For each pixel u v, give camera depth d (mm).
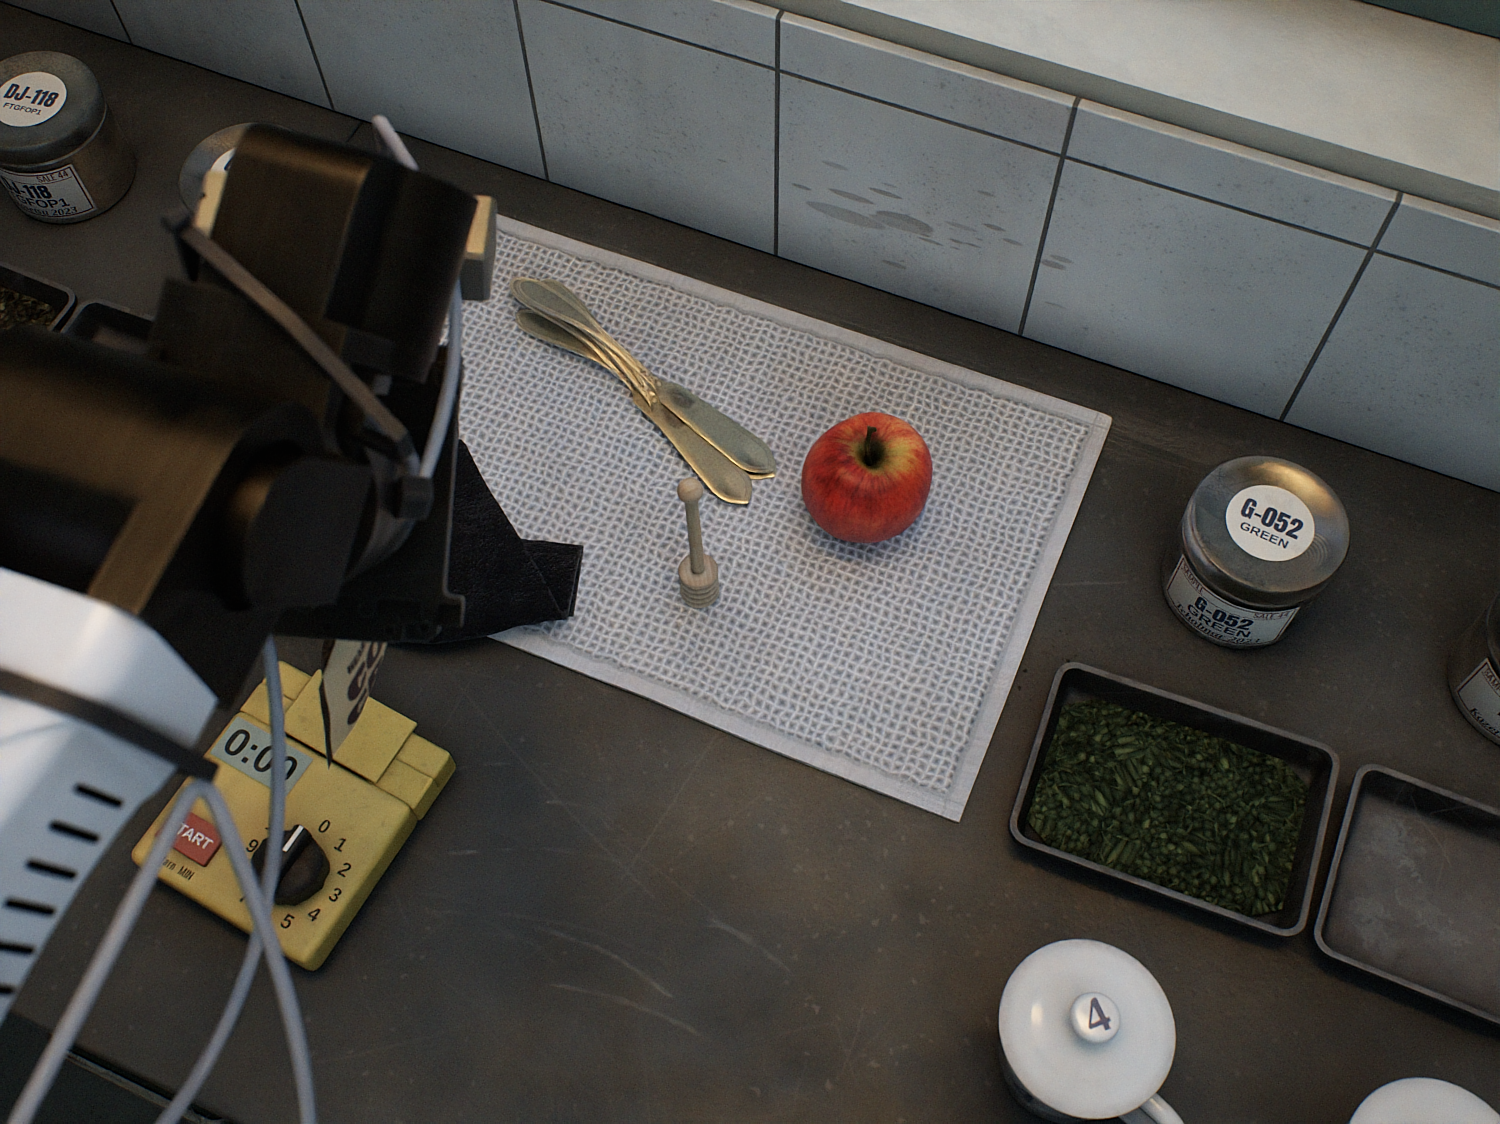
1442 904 739
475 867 758
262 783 755
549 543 829
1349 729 783
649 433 869
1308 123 709
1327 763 757
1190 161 735
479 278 497
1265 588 746
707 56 809
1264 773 768
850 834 762
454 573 817
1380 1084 703
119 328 908
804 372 886
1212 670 799
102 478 324
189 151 977
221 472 325
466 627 798
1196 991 724
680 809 770
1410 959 727
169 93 1001
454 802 774
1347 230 732
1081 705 788
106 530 323
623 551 834
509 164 960
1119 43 734
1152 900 744
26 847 311
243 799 752
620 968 734
